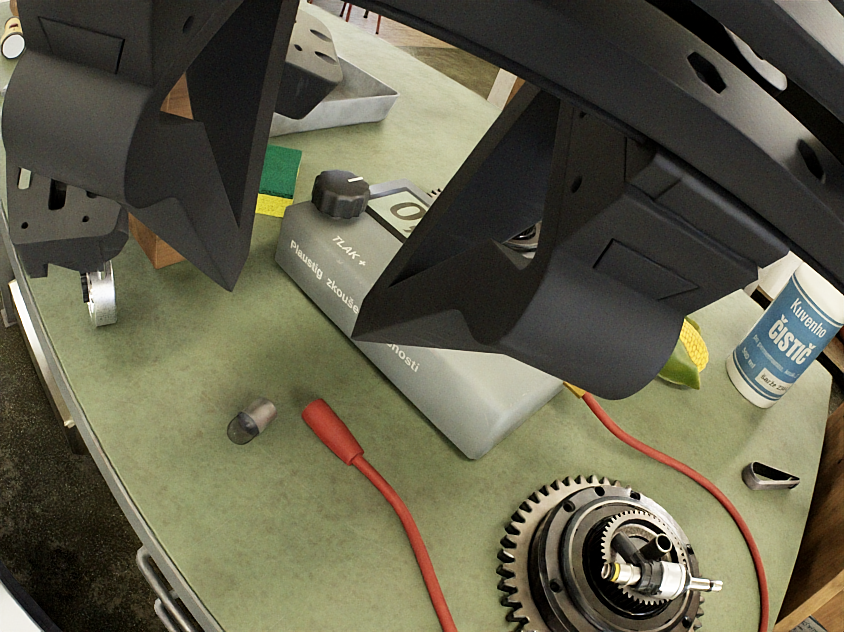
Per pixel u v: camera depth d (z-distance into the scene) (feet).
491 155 0.294
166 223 0.267
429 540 0.927
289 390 1.067
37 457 3.083
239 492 0.875
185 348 1.049
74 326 0.978
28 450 3.083
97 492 3.123
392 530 0.920
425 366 1.052
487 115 2.555
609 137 0.175
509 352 0.206
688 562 0.934
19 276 1.045
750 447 1.400
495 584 0.897
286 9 0.253
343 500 0.933
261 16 0.247
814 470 1.425
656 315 0.198
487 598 0.872
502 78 7.506
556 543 0.908
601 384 0.211
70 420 2.472
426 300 0.290
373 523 0.919
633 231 0.167
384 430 1.073
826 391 1.828
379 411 1.103
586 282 0.191
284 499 0.896
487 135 0.312
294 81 0.653
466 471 1.063
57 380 0.971
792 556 1.129
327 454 0.992
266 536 0.835
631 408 1.354
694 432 1.366
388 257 1.171
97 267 0.598
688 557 0.943
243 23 0.250
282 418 1.015
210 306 1.151
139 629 2.595
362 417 1.079
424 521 0.953
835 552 1.134
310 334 1.191
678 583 0.781
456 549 0.929
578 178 0.192
